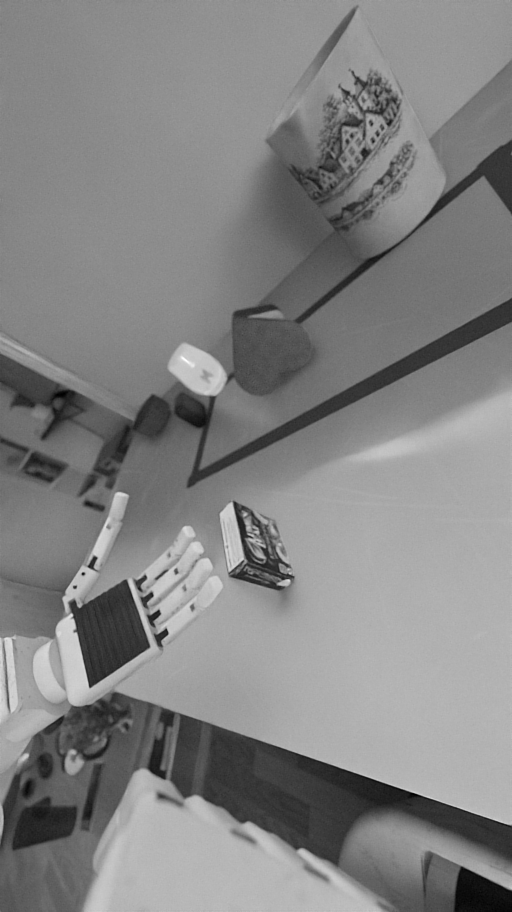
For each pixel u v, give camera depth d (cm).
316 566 34.1
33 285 87.6
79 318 94.8
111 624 31.1
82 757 94.8
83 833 98.9
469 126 48.8
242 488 51.3
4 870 206.5
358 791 87.6
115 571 76.3
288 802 99.4
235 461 56.8
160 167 63.5
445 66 49.4
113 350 103.5
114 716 102.5
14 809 233.5
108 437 246.8
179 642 45.8
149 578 34.1
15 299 91.9
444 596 24.2
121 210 70.4
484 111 47.6
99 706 100.0
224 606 42.1
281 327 50.5
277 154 44.5
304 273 70.8
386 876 48.8
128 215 71.1
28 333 101.5
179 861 5.8
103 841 11.2
